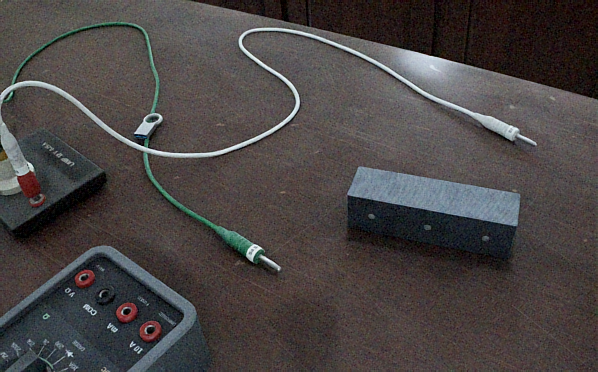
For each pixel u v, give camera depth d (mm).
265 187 411
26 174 372
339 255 358
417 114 466
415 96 487
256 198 403
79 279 307
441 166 416
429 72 515
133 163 443
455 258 350
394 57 539
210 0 2316
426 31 1849
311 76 522
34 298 293
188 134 467
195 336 282
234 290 343
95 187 413
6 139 352
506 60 1747
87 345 274
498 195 345
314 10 2053
